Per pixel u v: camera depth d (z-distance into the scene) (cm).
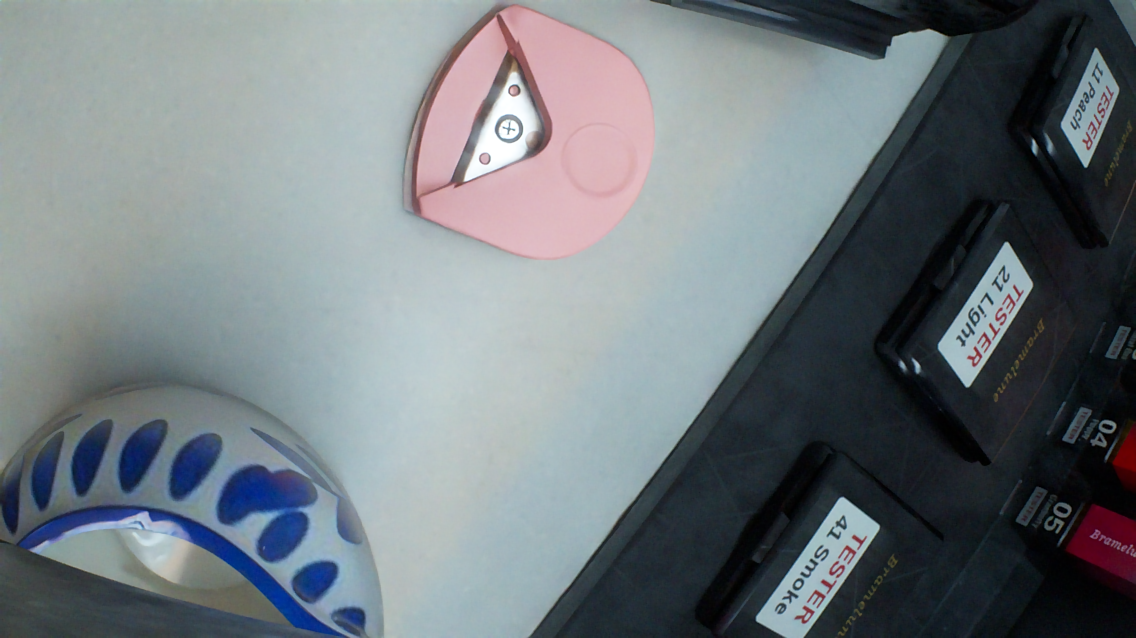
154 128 17.5
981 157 23.7
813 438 23.1
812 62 22.7
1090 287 26.5
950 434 24.1
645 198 21.7
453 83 18.6
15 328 17.0
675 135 21.7
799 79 22.6
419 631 21.6
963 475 25.5
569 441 22.1
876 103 23.6
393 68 19.2
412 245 20.0
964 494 25.6
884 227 22.8
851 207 23.2
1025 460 26.5
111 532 17.3
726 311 23.0
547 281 21.2
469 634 22.1
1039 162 23.8
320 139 18.9
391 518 20.9
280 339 19.3
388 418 20.5
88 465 10.7
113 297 17.8
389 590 21.1
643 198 21.7
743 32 21.9
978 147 23.6
